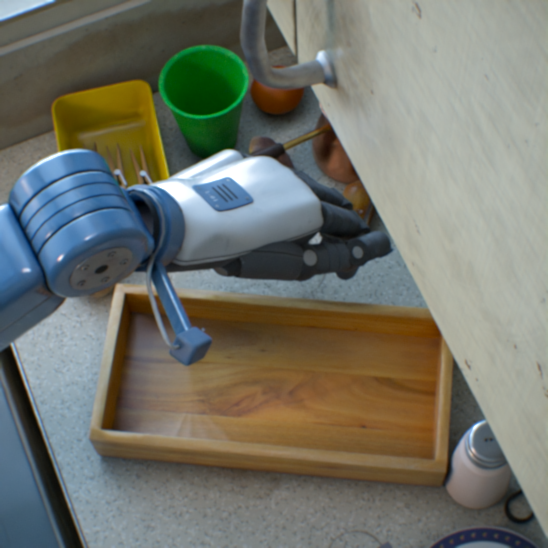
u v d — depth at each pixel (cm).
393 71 53.7
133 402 110.8
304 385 110.9
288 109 123.8
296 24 68.0
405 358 111.7
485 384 58.1
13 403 121.0
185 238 92.2
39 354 114.4
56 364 113.9
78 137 124.8
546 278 45.1
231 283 117.0
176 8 117.7
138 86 121.4
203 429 109.4
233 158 101.8
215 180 97.1
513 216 46.1
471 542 103.1
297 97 123.5
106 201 84.1
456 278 56.3
